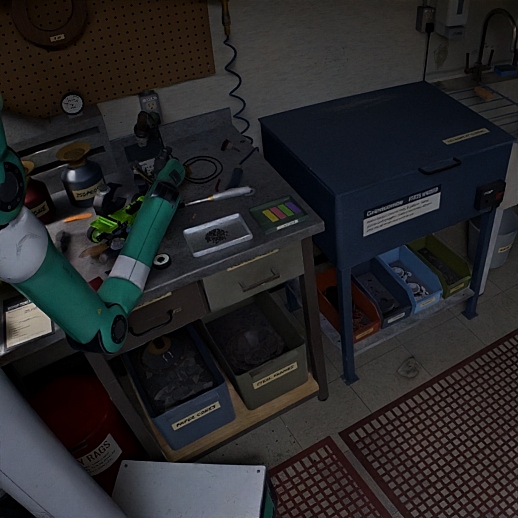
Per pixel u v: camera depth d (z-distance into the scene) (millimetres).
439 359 2301
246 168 1531
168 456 1639
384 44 1963
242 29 1545
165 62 1414
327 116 1753
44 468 673
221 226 1330
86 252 1188
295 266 1485
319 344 1813
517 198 2251
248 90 1704
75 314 800
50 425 1322
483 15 2187
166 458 1620
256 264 1377
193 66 1485
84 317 822
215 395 1588
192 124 1597
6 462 606
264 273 1418
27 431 630
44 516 722
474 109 2373
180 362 1781
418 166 1615
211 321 1995
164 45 1378
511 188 2164
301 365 1853
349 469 1878
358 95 1897
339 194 1458
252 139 1754
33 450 645
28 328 1002
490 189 1884
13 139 1135
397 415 2074
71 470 743
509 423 2134
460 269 2370
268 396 1833
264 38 1618
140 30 1299
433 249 2456
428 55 2142
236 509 1410
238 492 1445
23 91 1162
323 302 2067
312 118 1729
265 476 1512
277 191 1475
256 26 1571
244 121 1772
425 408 2116
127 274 991
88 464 1403
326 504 1773
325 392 2024
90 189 1274
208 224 1319
